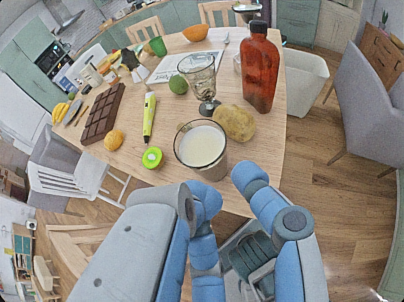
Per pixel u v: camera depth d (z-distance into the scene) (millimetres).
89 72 591
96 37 1868
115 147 396
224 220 918
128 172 361
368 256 406
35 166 519
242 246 287
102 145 440
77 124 579
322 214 740
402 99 289
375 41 541
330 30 1106
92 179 774
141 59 665
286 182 917
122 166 376
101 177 767
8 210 829
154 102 428
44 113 1420
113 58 830
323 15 972
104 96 523
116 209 1139
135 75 525
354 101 532
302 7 965
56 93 1568
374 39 544
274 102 345
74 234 304
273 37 494
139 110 459
